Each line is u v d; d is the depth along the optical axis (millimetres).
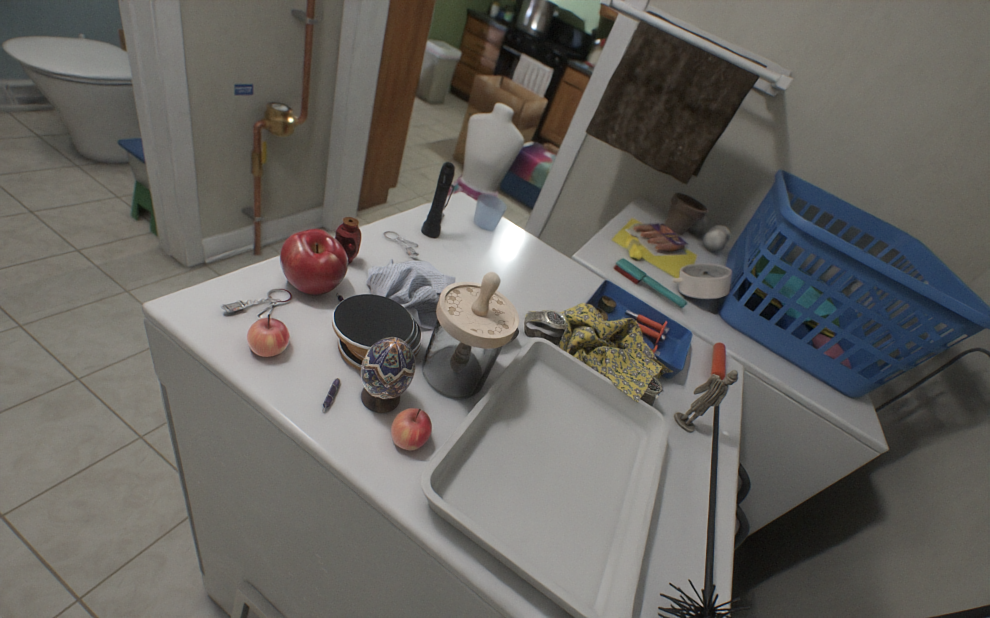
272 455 499
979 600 745
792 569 1181
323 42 1796
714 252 1348
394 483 443
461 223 905
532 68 4582
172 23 1314
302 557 604
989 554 774
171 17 1304
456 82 5206
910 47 1090
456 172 3605
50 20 2180
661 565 481
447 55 4453
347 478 435
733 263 1159
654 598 450
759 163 1342
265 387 471
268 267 609
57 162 2024
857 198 1266
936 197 1186
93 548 1068
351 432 468
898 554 930
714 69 1057
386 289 612
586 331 678
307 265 550
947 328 869
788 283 1154
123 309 1581
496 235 921
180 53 1376
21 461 1145
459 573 408
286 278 605
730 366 861
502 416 555
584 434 582
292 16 1627
